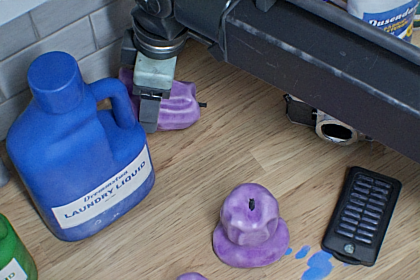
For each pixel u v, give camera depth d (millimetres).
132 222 1007
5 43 946
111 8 1016
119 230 1001
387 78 687
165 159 1056
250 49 752
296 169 1037
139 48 899
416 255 958
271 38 720
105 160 887
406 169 1027
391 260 957
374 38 672
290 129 1071
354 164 1036
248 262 945
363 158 1040
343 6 1175
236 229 891
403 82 684
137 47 903
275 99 1100
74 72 784
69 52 1032
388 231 979
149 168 988
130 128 939
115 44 1077
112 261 978
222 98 1106
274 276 955
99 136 848
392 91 679
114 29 1052
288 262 964
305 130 1069
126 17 1048
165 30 844
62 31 994
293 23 728
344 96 714
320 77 715
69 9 971
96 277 967
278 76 758
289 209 1005
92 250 987
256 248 933
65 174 855
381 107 690
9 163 1066
